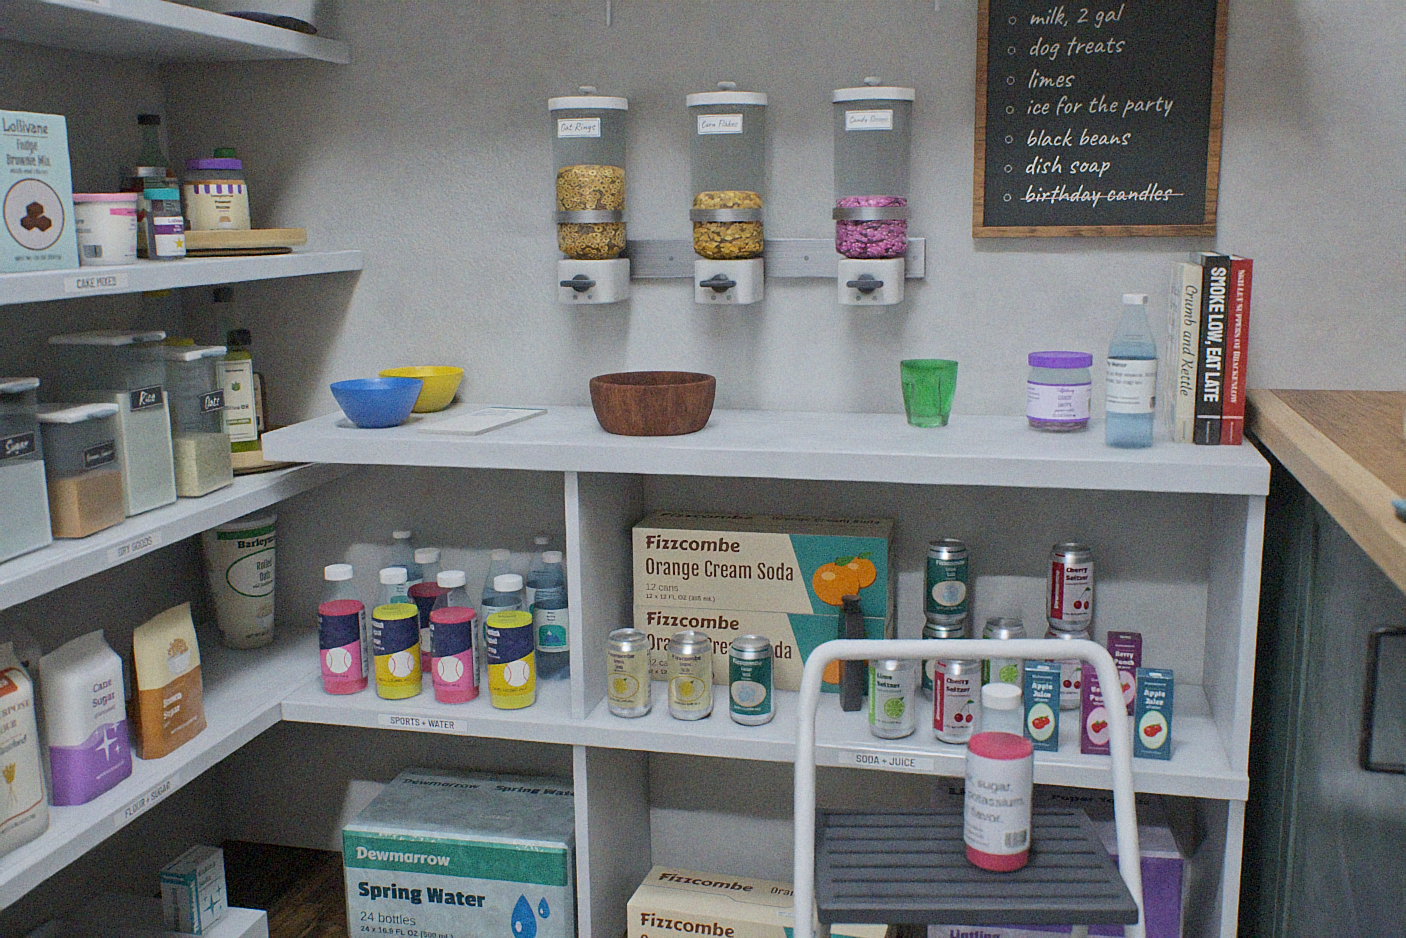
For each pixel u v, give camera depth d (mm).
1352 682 1447
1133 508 2114
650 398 1946
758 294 2113
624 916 2267
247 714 2065
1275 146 1971
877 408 2178
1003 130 2044
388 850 2191
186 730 1957
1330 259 1982
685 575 2142
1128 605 2143
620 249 2131
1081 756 1871
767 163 2147
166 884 2092
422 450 1983
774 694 2122
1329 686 1555
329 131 2309
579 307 2157
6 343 2024
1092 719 1866
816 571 2095
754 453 1867
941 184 2091
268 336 2408
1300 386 2024
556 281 2264
